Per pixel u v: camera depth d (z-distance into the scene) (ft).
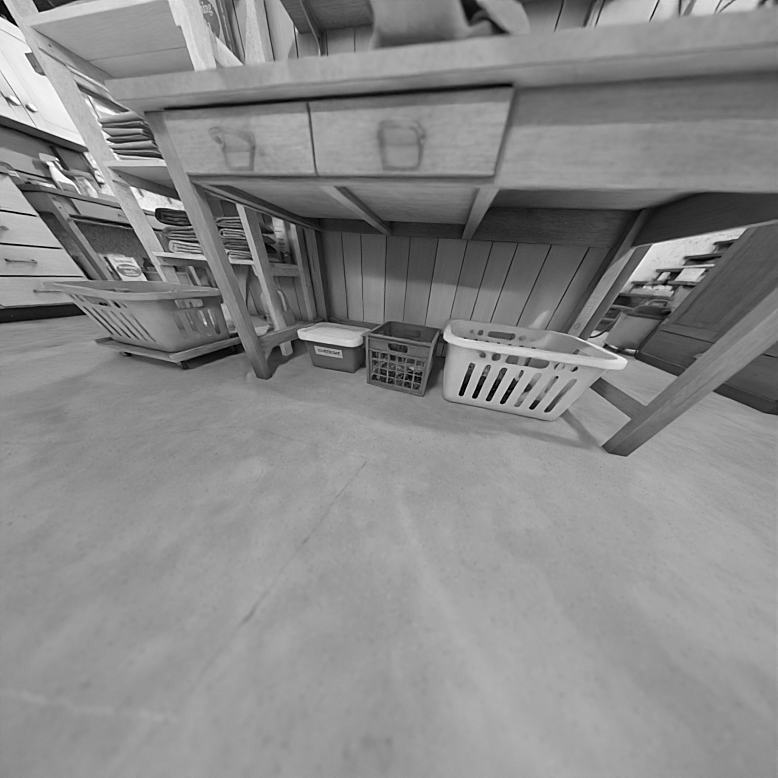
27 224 4.158
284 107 1.325
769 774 0.771
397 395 2.980
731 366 1.538
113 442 1.846
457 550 1.328
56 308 4.771
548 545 1.398
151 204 6.862
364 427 2.306
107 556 1.160
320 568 1.191
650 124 1.060
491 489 1.743
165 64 2.444
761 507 1.809
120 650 0.892
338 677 0.878
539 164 1.229
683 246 9.239
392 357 4.336
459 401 2.868
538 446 2.267
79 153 5.424
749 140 1.016
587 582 1.237
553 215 2.714
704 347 4.341
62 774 0.674
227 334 3.612
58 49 2.318
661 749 0.796
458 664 0.933
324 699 0.830
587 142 1.141
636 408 2.106
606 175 1.189
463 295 3.707
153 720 0.764
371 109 1.235
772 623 1.144
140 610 0.996
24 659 0.853
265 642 0.943
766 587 1.290
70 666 0.848
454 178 1.354
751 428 2.988
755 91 0.944
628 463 2.151
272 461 1.809
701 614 1.152
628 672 0.953
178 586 1.079
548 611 1.112
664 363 5.084
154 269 6.910
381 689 0.861
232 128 1.363
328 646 0.948
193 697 0.811
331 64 1.134
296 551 1.253
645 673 0.955
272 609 1.034
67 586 1.046
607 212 2.579
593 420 2.826
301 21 2.369
